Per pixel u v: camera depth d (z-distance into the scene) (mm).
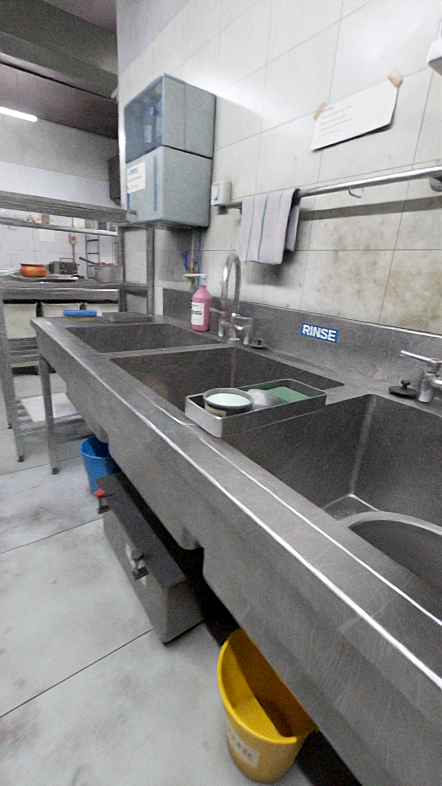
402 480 836
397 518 663
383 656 283
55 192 5034
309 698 475
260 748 721
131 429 760
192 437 583
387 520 663
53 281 1862
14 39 2327
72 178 5102
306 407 692
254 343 1329
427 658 264
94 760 820
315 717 470
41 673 984
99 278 2094
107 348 1580
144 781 792
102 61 2604
